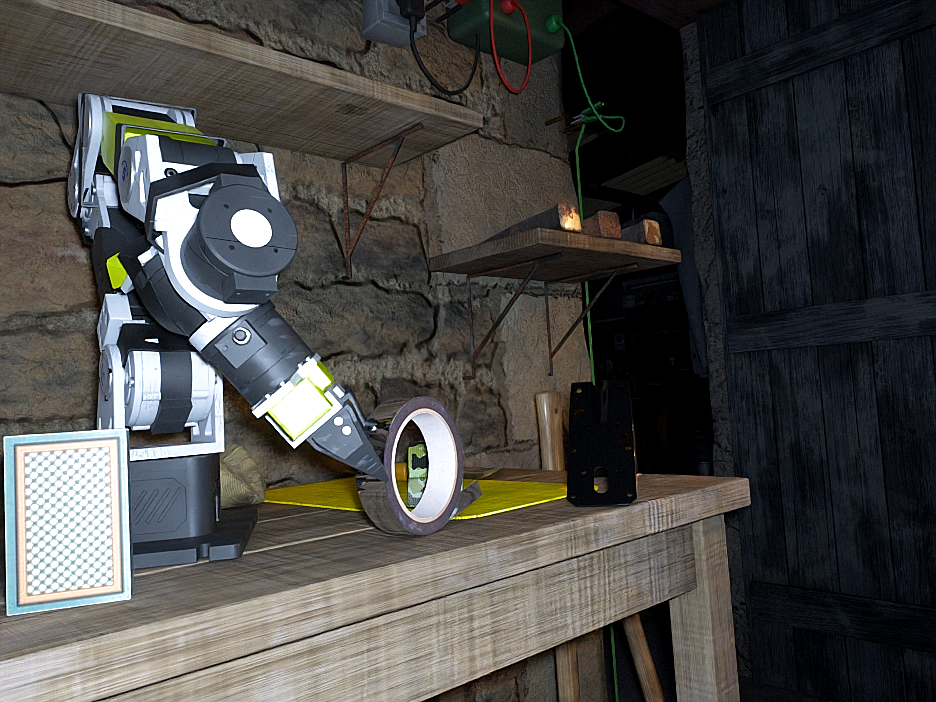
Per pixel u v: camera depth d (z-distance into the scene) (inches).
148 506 21.19
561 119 54.20
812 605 81.15
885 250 76.54
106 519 16.00
